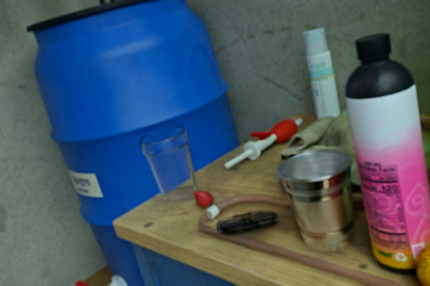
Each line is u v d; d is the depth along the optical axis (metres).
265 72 0.984
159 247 0.600
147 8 0.796
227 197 0.653
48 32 0.813
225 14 1.002
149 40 0.783
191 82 0.830
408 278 0.403
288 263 0.465
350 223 0.460
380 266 0.426
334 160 0.484
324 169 0.495
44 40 0.832
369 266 0.430
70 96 0.807
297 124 0.831
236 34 1.002
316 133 0.650
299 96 0.943
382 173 0.379
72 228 1.143
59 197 1.115
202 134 0.853
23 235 1.064
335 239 0.457
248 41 0.985
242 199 0.634
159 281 0.698
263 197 0.622
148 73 0.786
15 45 1.029
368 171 0.387
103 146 0.818
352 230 0.465
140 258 0.696
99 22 0.777
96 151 0.828
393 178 0.377
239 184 0.686
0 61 1.010
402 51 0.758
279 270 0.458
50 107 0.862
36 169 1.074
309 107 0.936
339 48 0.835
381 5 0.753
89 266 1.181
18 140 1.044
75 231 1.149
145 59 0.781
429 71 0.740
